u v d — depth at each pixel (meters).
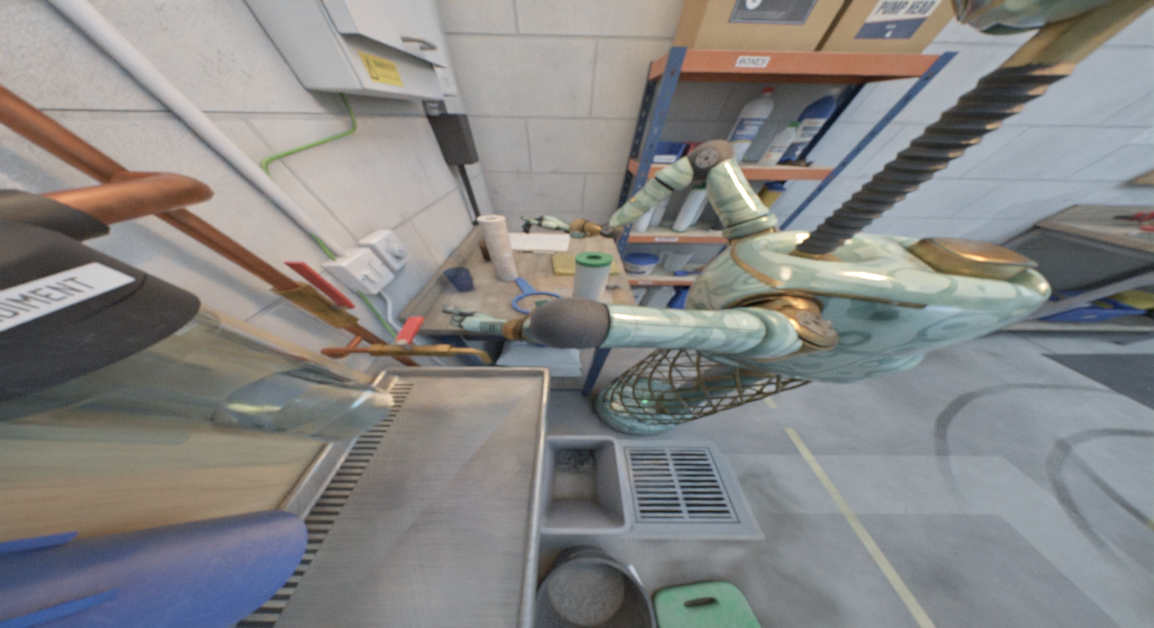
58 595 0.112
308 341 0.372
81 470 0.188
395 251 0.492
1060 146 1.017
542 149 1.038
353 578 0.290
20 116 0.144
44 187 0.181
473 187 1.009
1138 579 0.824
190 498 0.244
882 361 0.359
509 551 0.307
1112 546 0.888
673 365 0.609
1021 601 0.783
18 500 0.167
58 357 0.099
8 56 0.169
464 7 0.712
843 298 0.280
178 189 0.164
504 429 0.428
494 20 0.732
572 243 1.035
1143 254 1.106
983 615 0.760
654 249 1.529
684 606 0.758
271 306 0.324
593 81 0.850
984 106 0.190
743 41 0.639
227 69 0.276
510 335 0.434
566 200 1.242
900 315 0.275
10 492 0.164
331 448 0.376
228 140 0.261
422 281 0.666
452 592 0.281
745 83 0.852
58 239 0.106
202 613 0.150
